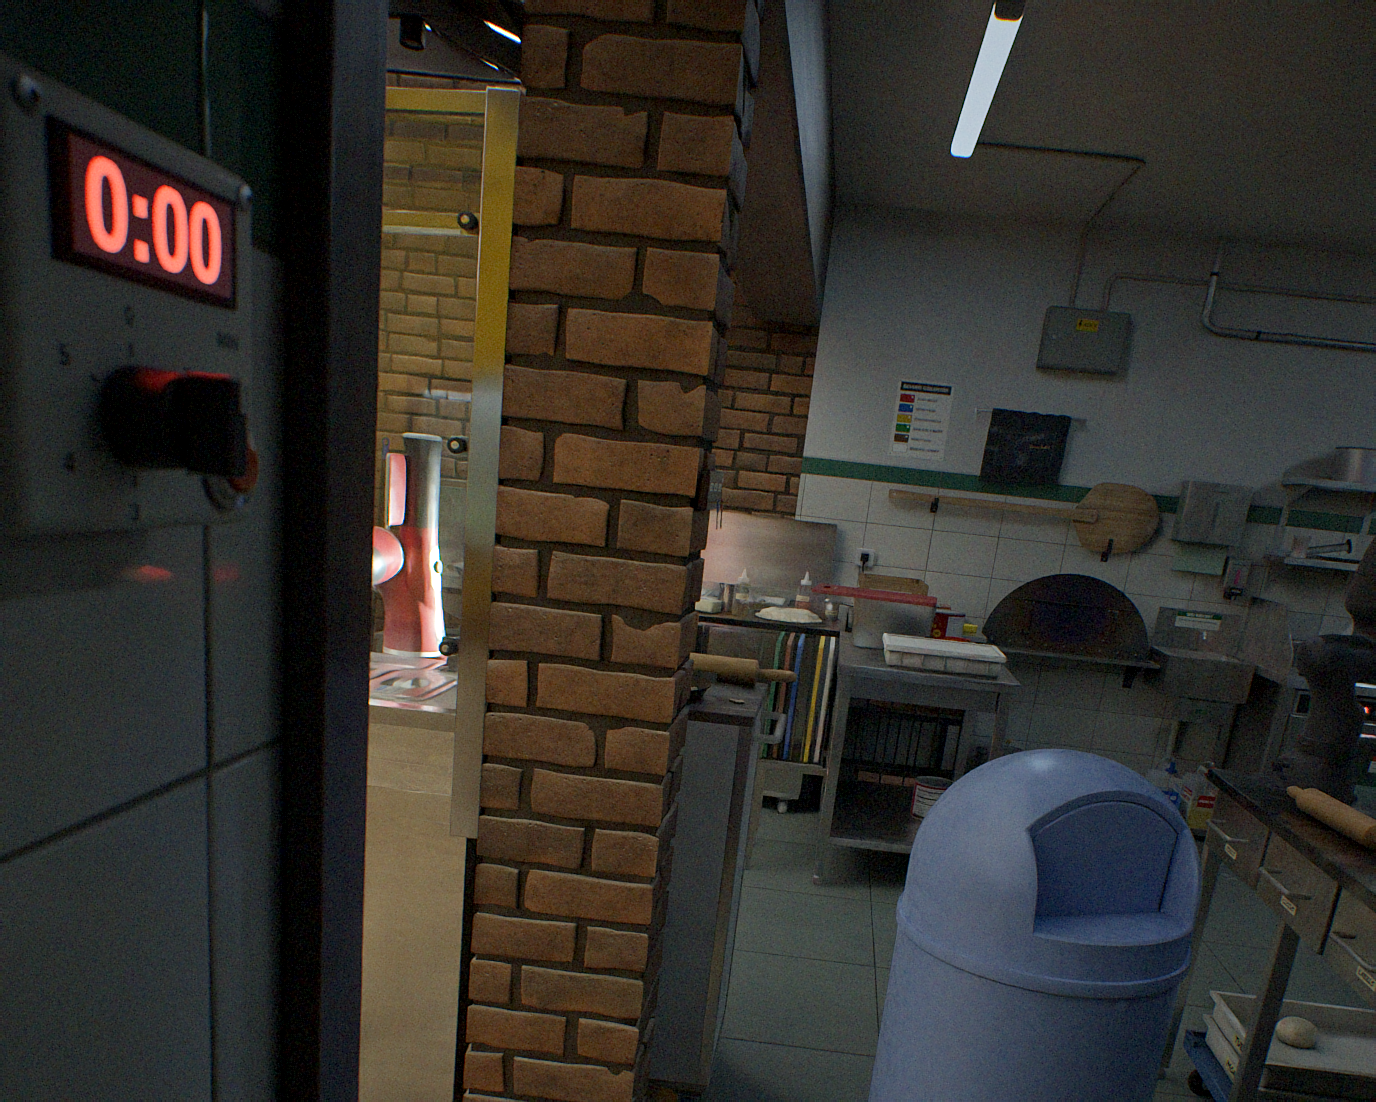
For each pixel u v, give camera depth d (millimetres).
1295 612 5273
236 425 295
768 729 3974
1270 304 4928
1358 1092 2444
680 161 1577
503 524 1729
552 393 1676
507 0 4020
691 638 1927
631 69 1552
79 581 337
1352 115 3304
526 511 1724
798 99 2450
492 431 1727
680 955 2273
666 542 1727
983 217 4905
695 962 2275
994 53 2978
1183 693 5074
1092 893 1748
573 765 1830
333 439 447
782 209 3202
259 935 484
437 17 4306
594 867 1878
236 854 454
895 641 3936
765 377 5138
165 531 376
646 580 1741
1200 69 3093
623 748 1819
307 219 419
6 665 311
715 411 1811
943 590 5346
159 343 306
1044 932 1661
